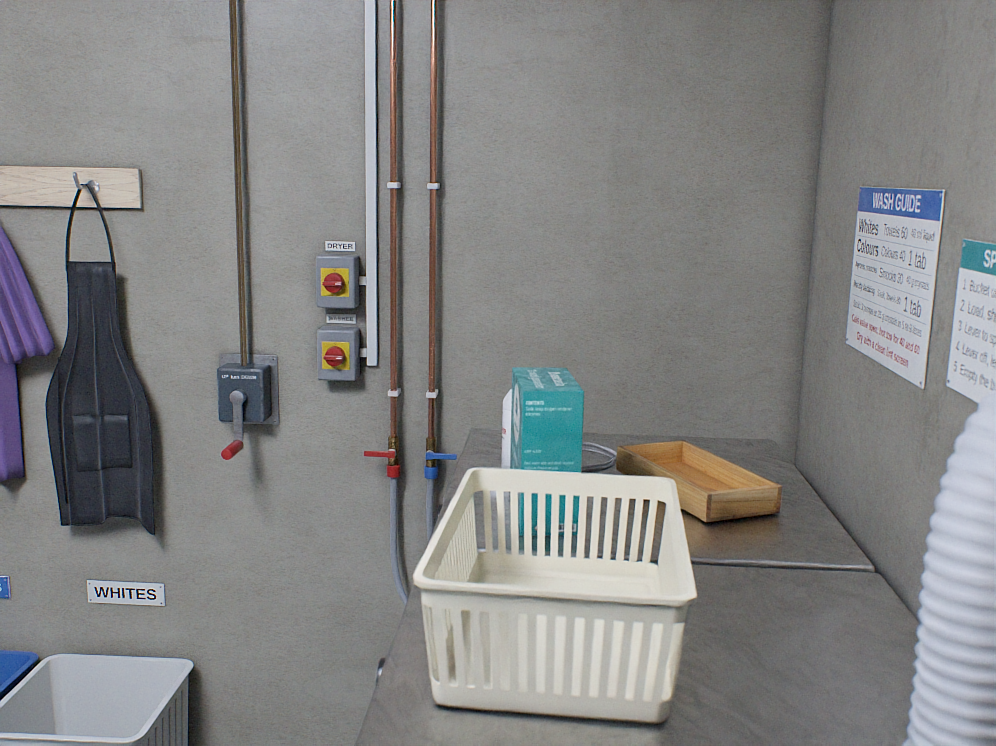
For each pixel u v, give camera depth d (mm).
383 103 2225
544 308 2291
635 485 1376
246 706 2543
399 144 2241
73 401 2346
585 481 1384
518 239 2264
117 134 2279
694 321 2274
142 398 2326
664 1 2143
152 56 2240
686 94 2178
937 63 1503
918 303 1538
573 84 2190
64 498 2405
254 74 2232
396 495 2367
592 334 2295
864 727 1034
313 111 2239
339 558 2447
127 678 2500
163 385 2390
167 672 2492
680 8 2144
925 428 1504
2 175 2297
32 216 2331
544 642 1201
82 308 2301
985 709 892
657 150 2205
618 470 1896
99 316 2303
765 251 2232
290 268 2313
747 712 1059
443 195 2256
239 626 2501
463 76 2202
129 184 2281
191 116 2260
